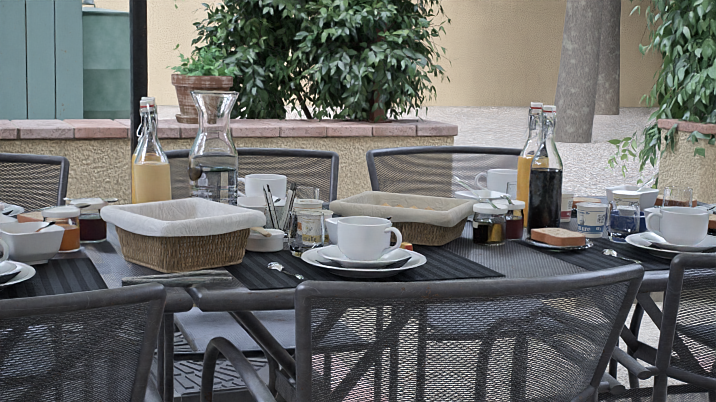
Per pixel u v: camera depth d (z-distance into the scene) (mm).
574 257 2053
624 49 15420
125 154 4238
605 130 11139
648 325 4518
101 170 4211
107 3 12670
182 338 3920
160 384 2851
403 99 4627
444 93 14463
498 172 2692
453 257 2021
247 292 1711
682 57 5502
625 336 2633
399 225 2147
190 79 4359
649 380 3773
